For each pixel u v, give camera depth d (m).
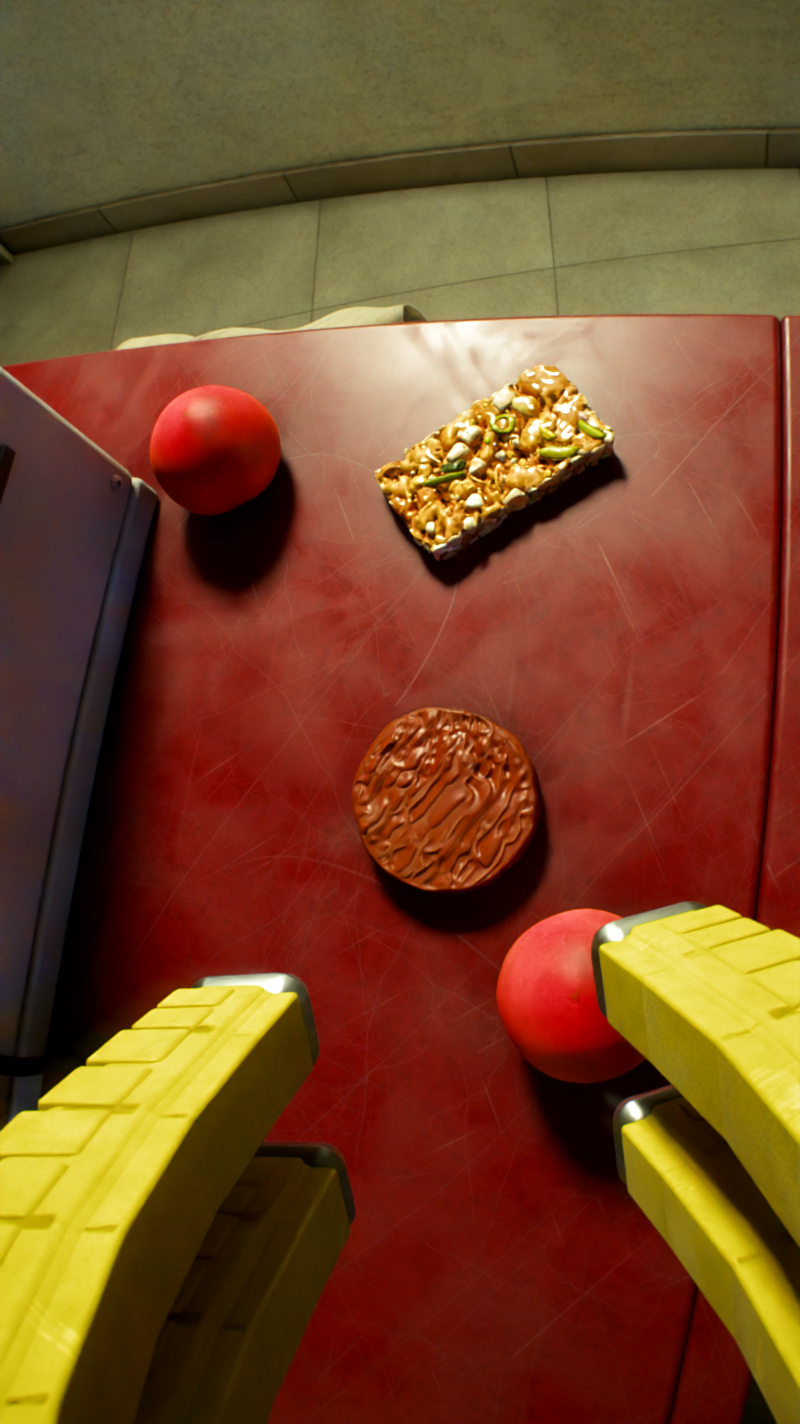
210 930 0.354
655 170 1.436
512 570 0.351
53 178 1.670
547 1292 0.281
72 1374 0.053
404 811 0.325
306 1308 0.109
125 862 0.374
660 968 0.111
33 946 0.356
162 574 0.404
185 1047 0.109
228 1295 0.100
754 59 1.168
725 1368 0.256
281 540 0.388
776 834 0.297
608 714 0.326
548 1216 0.288
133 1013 0.356
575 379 0.363
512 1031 0.272
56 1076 0.361
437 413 0.379
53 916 0.364
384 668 0.358
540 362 0.370
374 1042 0.323
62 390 0.457
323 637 0.370
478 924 0.322
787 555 0.319
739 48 1.155
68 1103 0.096
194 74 1.374
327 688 0.364
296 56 1.317
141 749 0.385
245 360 0.421
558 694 0.334
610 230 1.435
